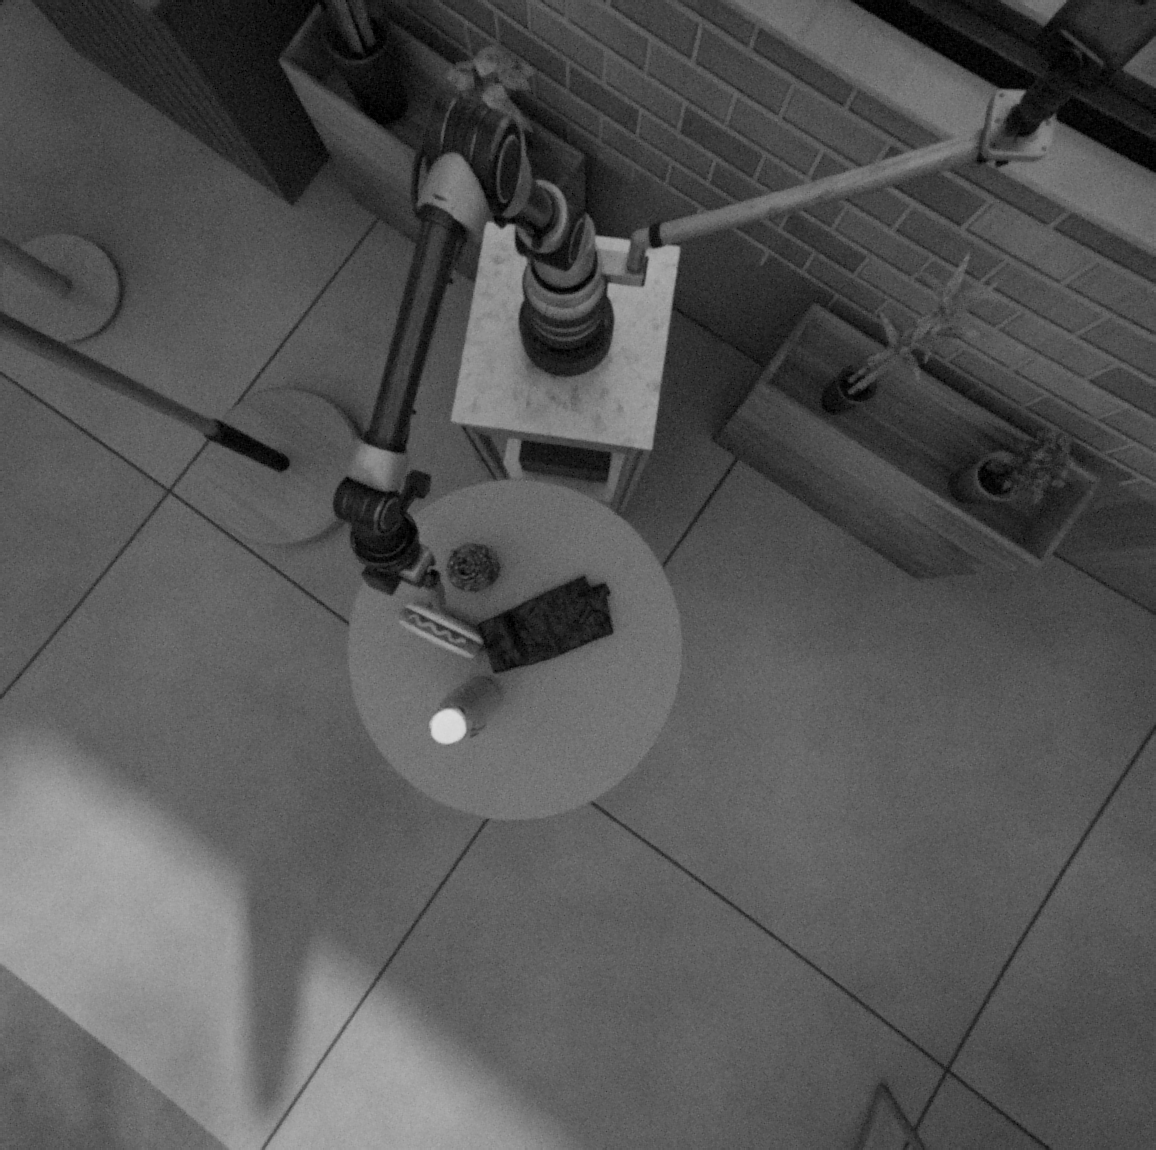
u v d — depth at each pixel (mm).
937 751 1532
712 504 1604
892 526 1389
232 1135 1481
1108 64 375
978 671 1549
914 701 1545
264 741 1568
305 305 1682
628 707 852
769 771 1535
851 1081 1464
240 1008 1507
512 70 1105
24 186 1728
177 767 1566
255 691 1581
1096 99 791
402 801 1546
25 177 1730
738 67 956
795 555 1587
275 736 1568
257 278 1692
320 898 1527
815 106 933
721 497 1606
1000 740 1531
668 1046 1478
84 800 1563
